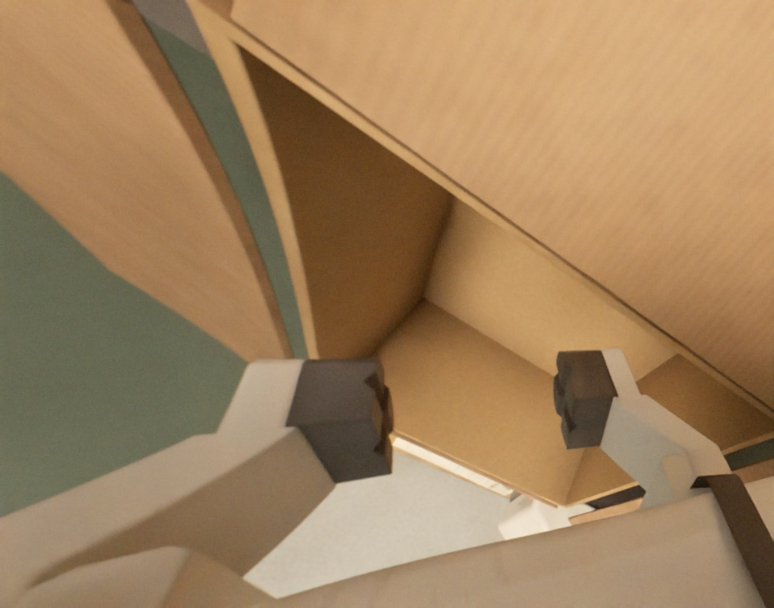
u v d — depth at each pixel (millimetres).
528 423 332
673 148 107
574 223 111
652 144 105
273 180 108
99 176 133
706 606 54
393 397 264
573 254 115
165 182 116
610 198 110
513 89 91
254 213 732
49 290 590
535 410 340
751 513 66
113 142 113
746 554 59
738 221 122
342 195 130
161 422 586
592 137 101
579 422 86
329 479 64
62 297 592
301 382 59
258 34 80
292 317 705
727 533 63
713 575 57
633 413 84
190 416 600
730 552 61
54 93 109
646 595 51
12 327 566
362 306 201
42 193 167
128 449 566
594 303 281
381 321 243
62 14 86
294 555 546
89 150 123
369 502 615
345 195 132
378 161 136
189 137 95
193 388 611
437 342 297
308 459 58
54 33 91
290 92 96
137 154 112
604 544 54
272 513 56
